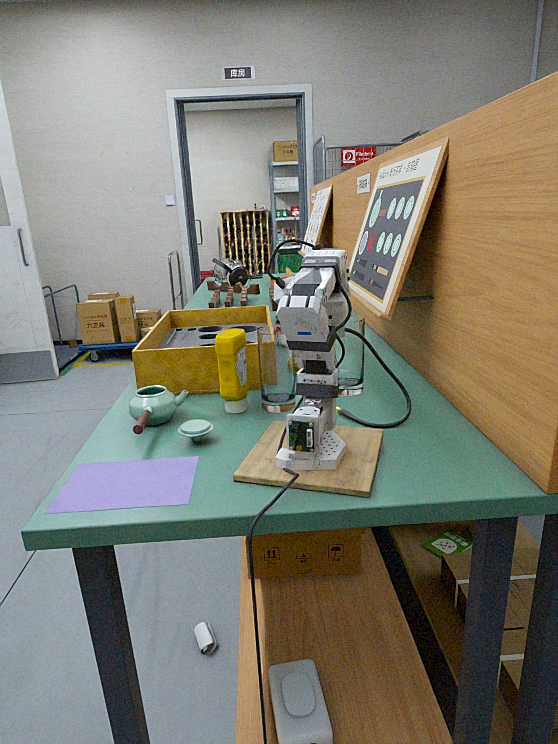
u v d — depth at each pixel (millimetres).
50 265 4405
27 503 2094
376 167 1278
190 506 598
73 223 4302
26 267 3475
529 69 4091
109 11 3821
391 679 1057
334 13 3897
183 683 1247
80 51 3896
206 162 8149
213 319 1351
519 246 613
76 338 4628
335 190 1915
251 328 1330
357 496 602
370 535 1527
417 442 732
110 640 662
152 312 4327
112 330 4075
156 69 3961
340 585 1330
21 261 3458
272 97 4113
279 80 4028
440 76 4075
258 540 1315
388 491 609
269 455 693
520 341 624
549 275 554
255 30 3908
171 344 1174
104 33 3866
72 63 3919
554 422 561
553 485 582
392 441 739
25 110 4008
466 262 769
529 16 3969
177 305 4575
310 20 3905
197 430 749
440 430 767
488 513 590
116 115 4051
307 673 1028
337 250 685
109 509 601
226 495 618
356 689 1039
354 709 998
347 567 1360
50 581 1628
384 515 584
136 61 3936
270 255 8679
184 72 3977
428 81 4083
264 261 8707
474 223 733
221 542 1780
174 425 836
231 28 3896
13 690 1252
